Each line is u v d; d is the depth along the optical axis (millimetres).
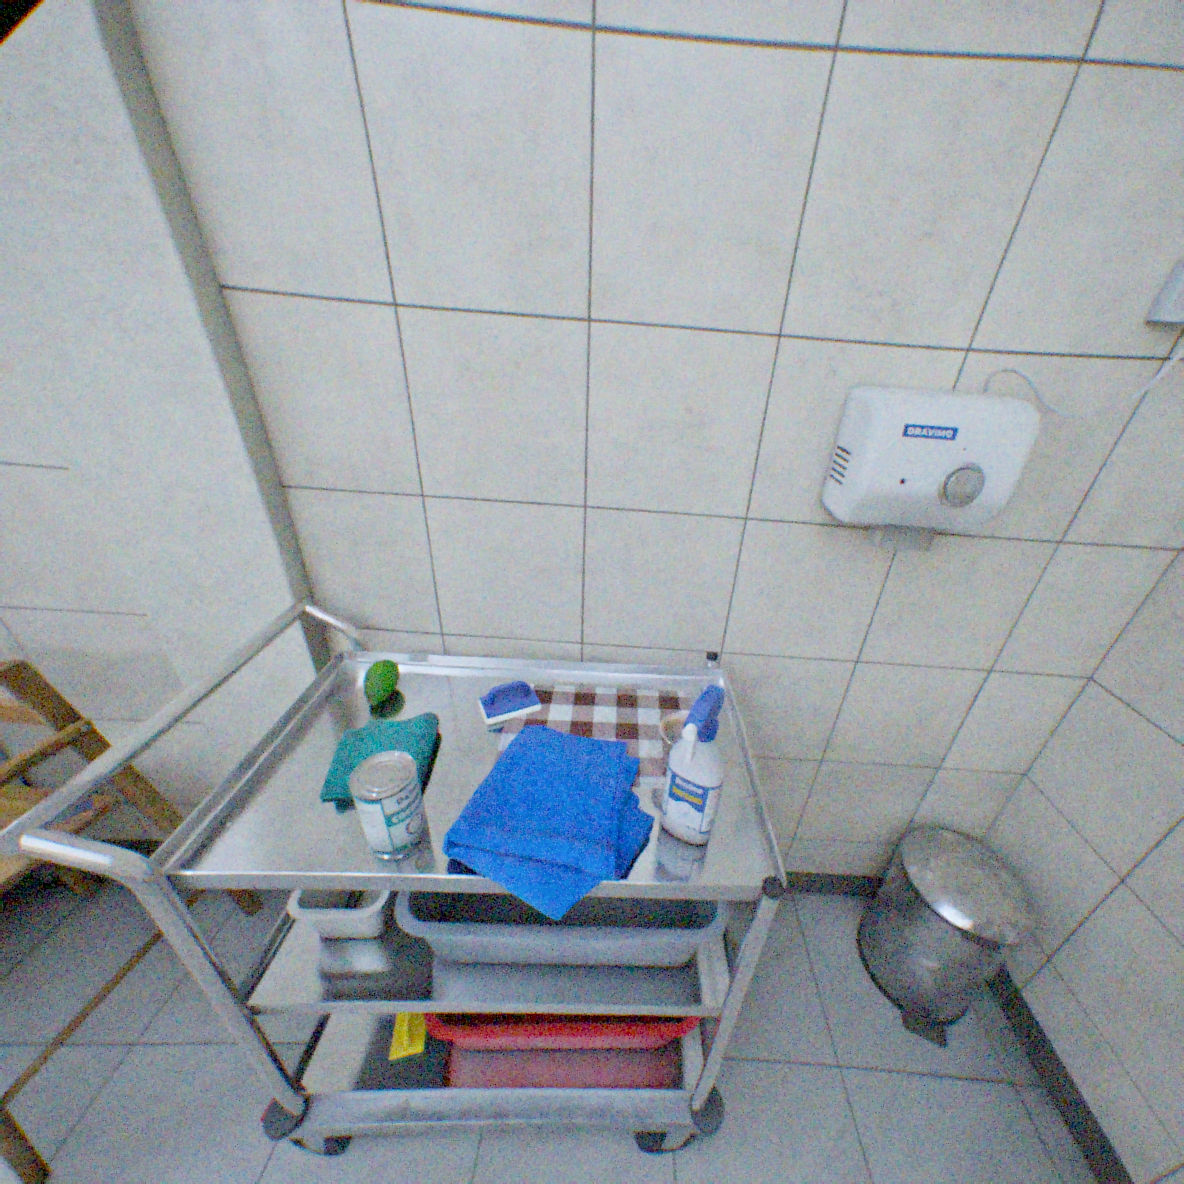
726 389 816
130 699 1168
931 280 737
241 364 801
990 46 625
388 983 786
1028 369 794
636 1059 972
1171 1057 925
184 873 582
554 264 735
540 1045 958
